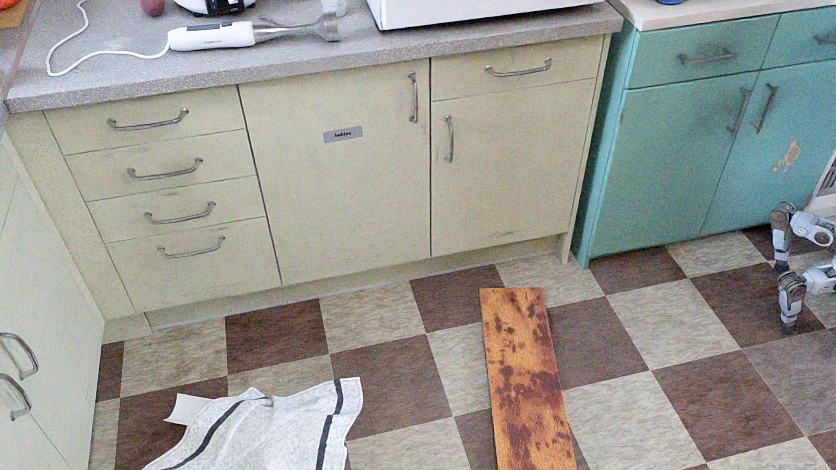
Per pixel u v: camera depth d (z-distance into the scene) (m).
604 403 1.890
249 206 1.789
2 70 1.482
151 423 1.855
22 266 1.439
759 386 1.926
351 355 2.017
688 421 1.846
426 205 1.947
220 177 1.705
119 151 1.586
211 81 1.486
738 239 2.368
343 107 1.660
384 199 1.892
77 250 1.744
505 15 1.658
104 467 1.762
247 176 1.726
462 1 1.528
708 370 1.967
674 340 2.048
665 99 1.822
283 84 1.577
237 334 2.079
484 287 2.212
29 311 1.433
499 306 2.113
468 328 2.088
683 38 1.701
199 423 1.787
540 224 2.124
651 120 1.860
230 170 1.699
